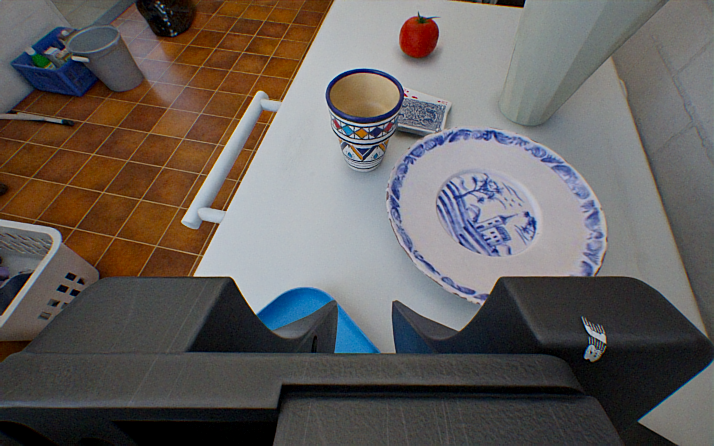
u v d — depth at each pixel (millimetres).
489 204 353
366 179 386
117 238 1286
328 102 305
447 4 606
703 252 412
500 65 506
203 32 2077
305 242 341
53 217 1338
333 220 356
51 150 1536
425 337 82
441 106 430
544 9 311
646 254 334
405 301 308
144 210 1356
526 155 374
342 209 363
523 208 350
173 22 2002
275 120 442
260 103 491
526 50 356
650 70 567
